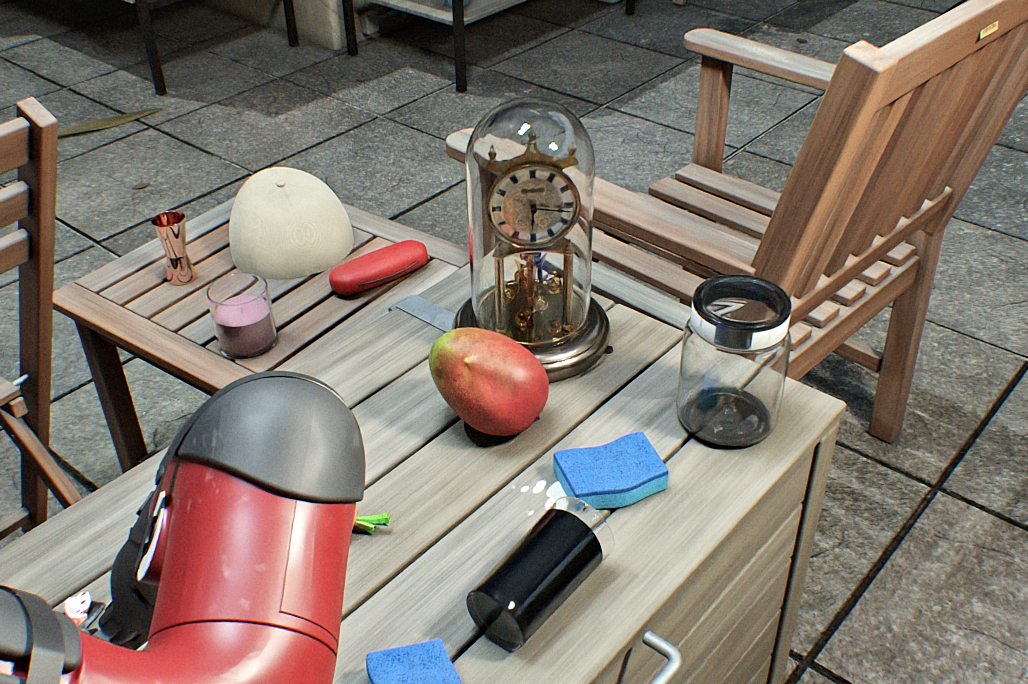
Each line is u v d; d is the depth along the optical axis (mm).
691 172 1906
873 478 1836
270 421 495
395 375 1218
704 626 1086
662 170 2798
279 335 1456
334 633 480
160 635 454
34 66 3467
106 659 402
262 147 2947
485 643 908
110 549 1003
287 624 455
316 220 1576
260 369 1394
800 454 1101
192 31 3718
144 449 1733
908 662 1526
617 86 3264
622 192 1364
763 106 3127
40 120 1026
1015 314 2235
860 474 1845
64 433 1964
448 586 960
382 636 916
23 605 395
